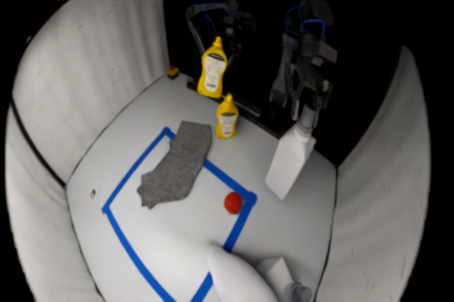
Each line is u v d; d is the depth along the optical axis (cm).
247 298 18.7
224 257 31.3
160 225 45.9
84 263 30.7
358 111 158.6
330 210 49.1
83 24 25.5
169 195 50.3
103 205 46.3
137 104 78.9
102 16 33.4
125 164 57.2
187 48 173.7
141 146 62.5
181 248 42.7
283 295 21.4
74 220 39.3
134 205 48.5
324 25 13.8
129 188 51.7
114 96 67.1
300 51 22.5
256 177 57.0
